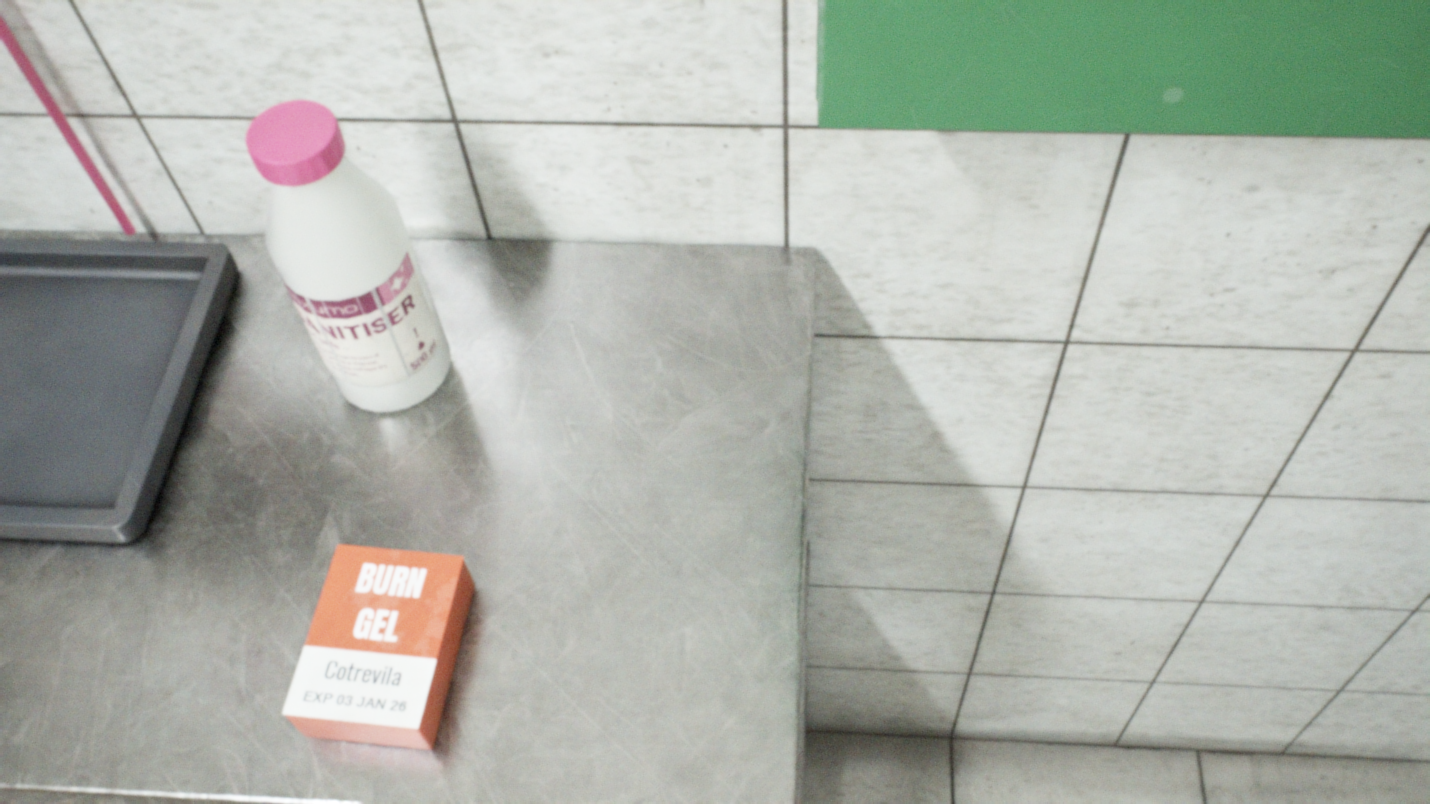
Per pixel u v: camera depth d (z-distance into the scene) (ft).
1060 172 2.509
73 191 2.746
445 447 2.471
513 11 2.270
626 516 2.369
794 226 2.690
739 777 2.088
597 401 2.517
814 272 2.682
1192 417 3.174
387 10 2.287
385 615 2.159
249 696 2.202
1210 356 2.965
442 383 2.557
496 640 2.241
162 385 2.492
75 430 2.513
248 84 2.456
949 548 3.822
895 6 1.691
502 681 2.198
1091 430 3.251
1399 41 1.684
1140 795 4.981
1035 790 5.008
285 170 2.018
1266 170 2.469
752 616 2.247
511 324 2.633
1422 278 2.696
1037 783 5.023
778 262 2.697
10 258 2.726
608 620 2.254
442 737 2.147
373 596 2.179
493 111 2.473
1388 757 5.009
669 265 2.705
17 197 2.774
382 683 2.091
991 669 4.550
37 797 2.160
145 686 2.220
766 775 2.089
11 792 2.144
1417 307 2.774
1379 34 1.677
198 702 2.199
